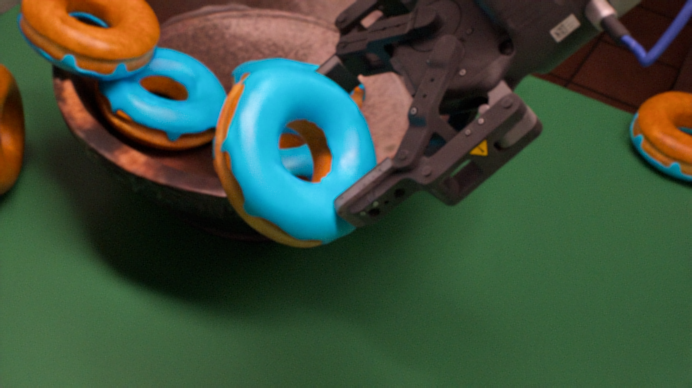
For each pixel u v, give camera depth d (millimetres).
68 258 683
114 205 723
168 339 640
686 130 829
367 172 467
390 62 515
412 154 453
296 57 783
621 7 449
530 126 438
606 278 711
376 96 748
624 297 699
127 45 646
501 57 449
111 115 668
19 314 644
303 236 470
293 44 790
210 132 689
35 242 691
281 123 471
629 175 795
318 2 797
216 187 588
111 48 639
